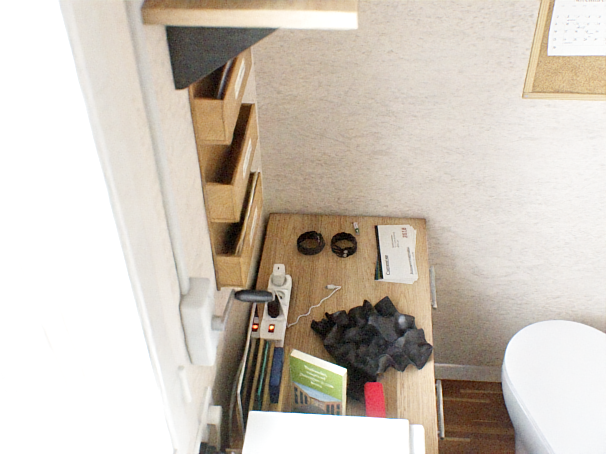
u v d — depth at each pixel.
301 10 0.894
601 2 1.629
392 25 1.717
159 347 1.022
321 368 1.455
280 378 1.601
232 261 1.408
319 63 1.798
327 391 1.495
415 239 2.013
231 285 1.454
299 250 1.978
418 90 1.825
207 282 1.198
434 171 1.984
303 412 1.587
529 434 1.975
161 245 1.039
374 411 1.540
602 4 1.632
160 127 0.983
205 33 1.027
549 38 1.690
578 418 1.924
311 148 1.967
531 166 1.947
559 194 2.000
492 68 1.769
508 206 2.041
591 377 2.021
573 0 1.631
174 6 0.909
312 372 1.478
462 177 1.989
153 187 1.004
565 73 1.751
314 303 1.846
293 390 1.552
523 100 1.819
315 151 1.973
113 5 0.821
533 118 1.850
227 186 1.287
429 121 1.881
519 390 1.995
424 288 1.877
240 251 1.413
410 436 1.363
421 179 2.005
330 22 0.898
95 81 0.745
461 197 2.034
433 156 1.952
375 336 1.724
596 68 1.736
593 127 1.853
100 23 0.772
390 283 1.893
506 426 2.408
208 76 1.279
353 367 1.645
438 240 2.146
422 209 2.074
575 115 1.834
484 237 2.123
